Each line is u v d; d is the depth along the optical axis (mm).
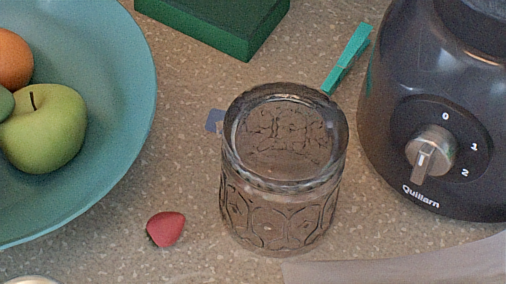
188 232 802
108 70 846
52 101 799
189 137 855
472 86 713
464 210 782
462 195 771
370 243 794
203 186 826
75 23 867
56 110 792
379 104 784
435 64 724
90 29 860
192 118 866
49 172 827
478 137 720
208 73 895
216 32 894
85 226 806
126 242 797
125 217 810
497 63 704
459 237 797
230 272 781
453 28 716
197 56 906
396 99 758
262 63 901
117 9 840
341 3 942
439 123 733
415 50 736
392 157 791
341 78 885
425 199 790
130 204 817
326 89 866
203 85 887
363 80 889
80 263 786
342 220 807
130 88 819
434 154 729
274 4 894
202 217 809
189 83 888
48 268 784
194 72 896
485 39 701
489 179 753
